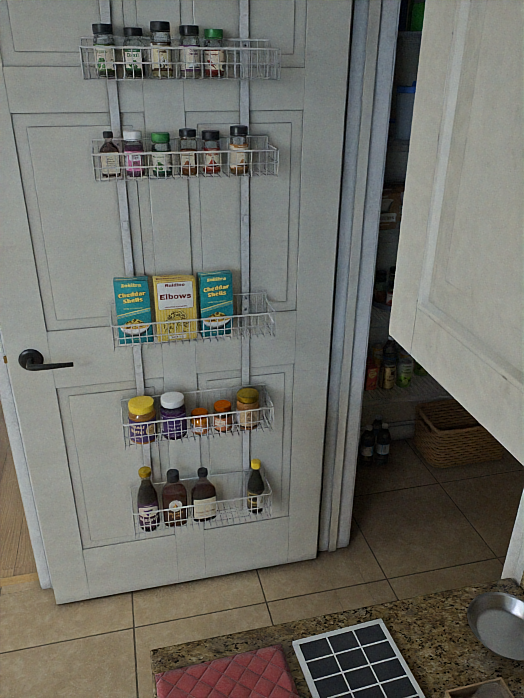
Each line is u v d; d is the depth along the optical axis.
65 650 1.926
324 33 1.480
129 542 2.027
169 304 1.599
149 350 1.738
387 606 0.985
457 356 0.565
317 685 0.852
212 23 1.415
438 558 2.291
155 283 1.563
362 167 1.682
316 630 0.943
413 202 0.619
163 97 1.457
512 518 2.493
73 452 1.831
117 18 1.365
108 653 1.917
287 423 1.973
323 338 1.859
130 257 1.600
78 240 1.558
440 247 0.589
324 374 1.918
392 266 2.516
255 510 1.972
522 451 0.482
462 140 0.529
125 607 2.077
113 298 1.647
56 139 1.443
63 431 1.792
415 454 2.888
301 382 1.910
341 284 1.839
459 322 0.570
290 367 1.882
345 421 2.058
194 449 1.925
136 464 1.899
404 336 0.669
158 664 0.888
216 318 1.609
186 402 1.842
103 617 2.040
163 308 1.599
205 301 1.622
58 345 1.667
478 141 0.502
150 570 2.102
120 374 1.749
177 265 1.648
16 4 1.310
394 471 2.769
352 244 1.777
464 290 0.544
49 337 1.651
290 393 1.925
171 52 1.343
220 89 1.480
